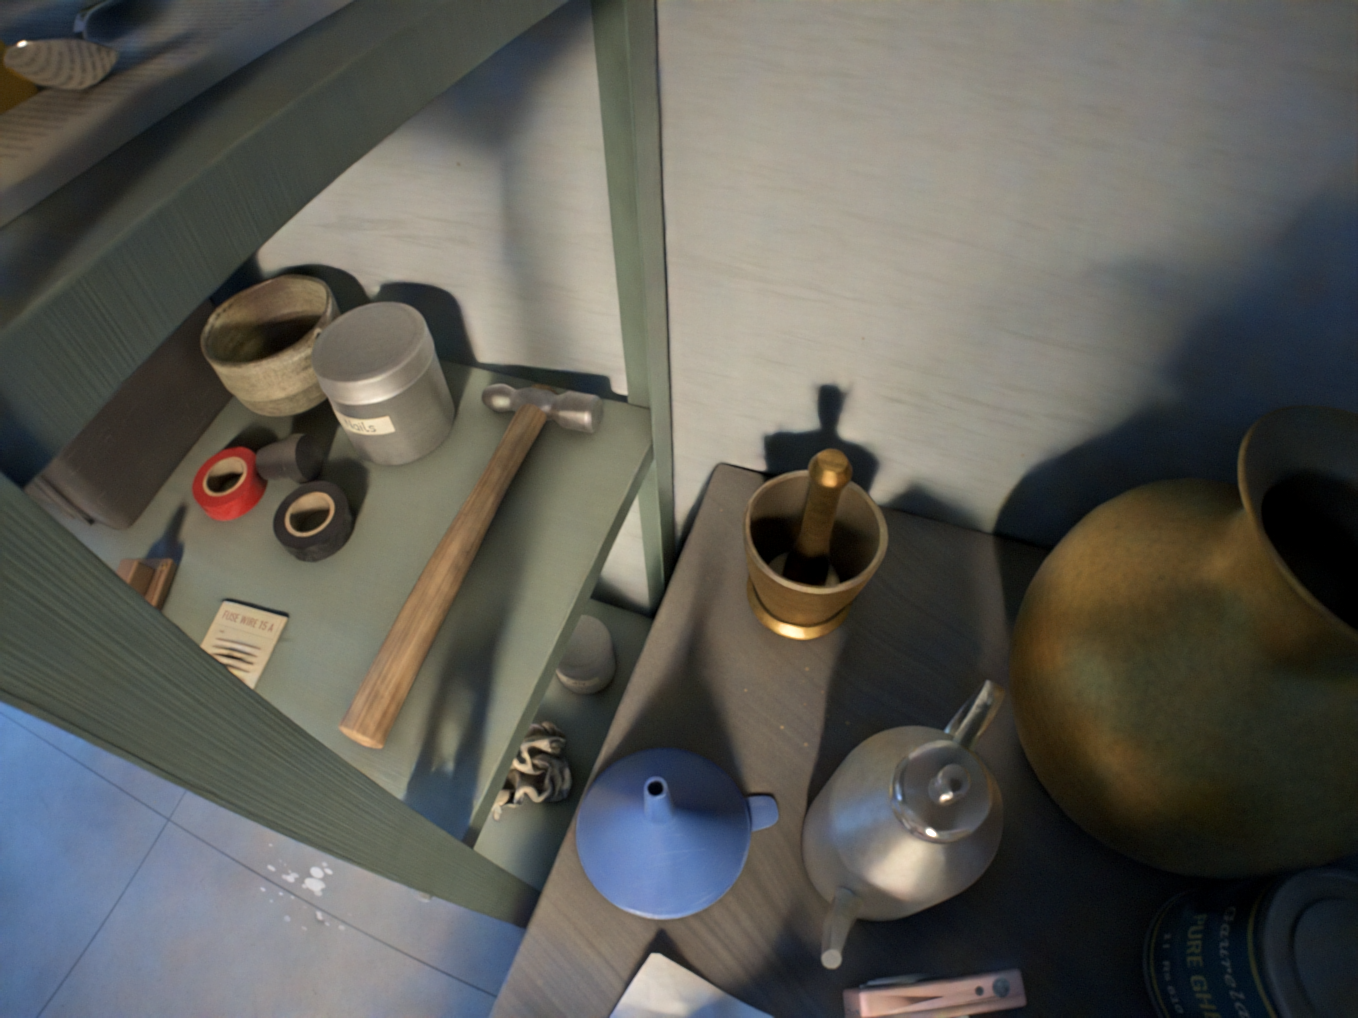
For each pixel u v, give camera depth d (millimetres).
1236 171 315
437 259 578
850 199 419
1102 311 410
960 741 374
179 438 580
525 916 574
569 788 784
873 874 346
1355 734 287
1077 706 360
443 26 211
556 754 807
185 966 1035
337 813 264
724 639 550
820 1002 395
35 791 1208
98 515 525
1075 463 511
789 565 528
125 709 157
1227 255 349
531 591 510
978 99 344
